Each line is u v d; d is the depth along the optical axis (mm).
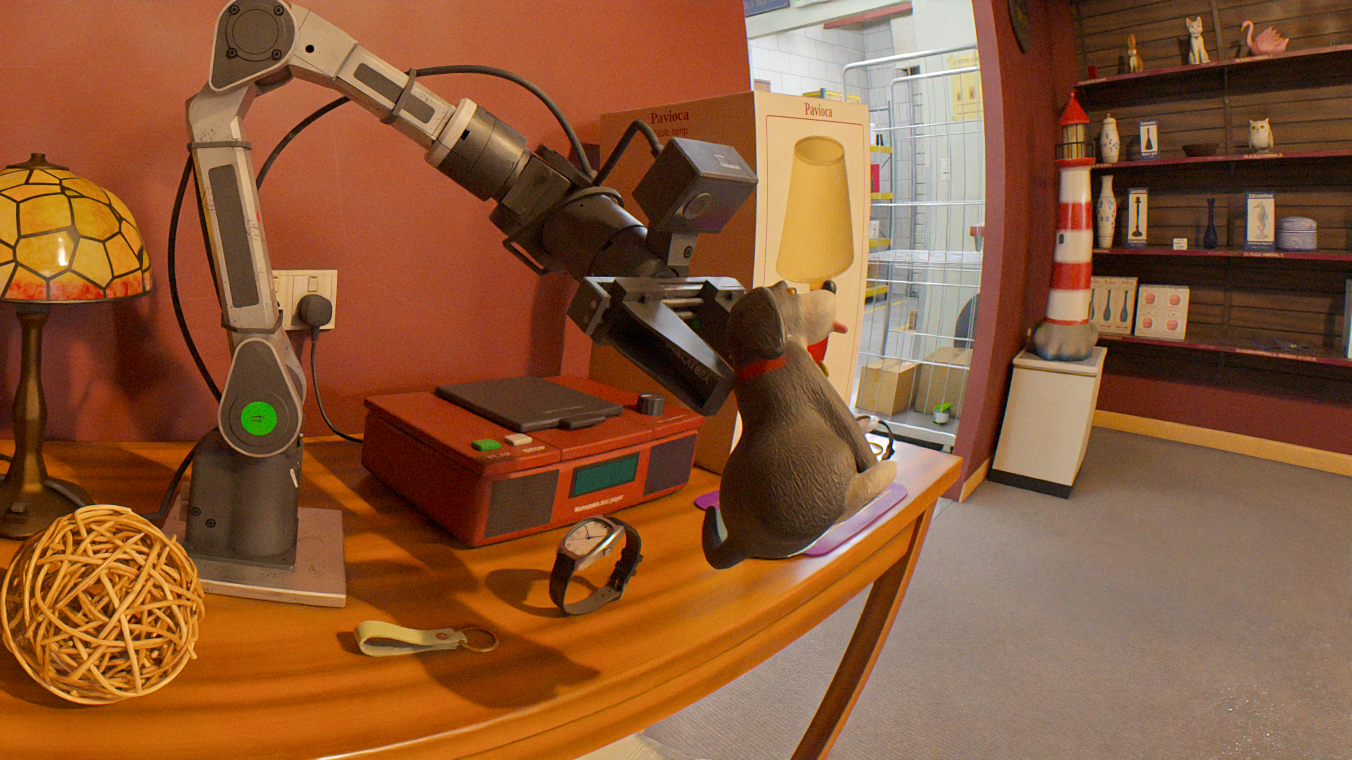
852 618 716
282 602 435
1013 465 638
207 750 289
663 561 385
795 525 171
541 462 473
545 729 271
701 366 256
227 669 361
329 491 625
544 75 841
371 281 822
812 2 2677
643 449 482
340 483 643
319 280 812
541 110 838
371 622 372
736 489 210
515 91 839
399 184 829
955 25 1615
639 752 585
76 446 768
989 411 811
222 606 435
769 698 659
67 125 829
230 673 357
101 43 835
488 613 382
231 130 525
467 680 315
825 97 3846
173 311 817
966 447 838
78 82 832
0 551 518
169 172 827
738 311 252
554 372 816
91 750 292
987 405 813
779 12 2993
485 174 451
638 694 301
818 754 279
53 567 495
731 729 642
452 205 829
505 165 442
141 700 335
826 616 301
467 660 334
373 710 305
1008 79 879
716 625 282
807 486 173
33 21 835
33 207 537
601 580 387
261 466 489
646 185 325
